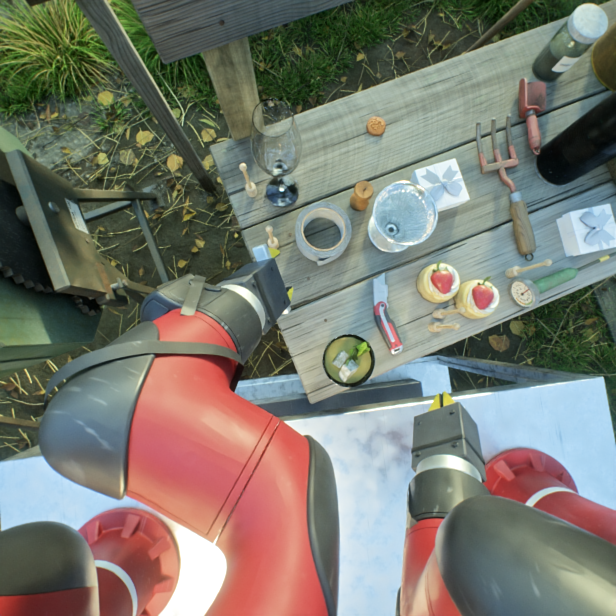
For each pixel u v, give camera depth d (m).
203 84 1.524
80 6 0.636
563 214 0.693
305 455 0.210
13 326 0.563
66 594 0.273
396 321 0.660
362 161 0.681
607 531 0.406
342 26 1.576
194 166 1.264
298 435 0.226
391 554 0.603
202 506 0.182
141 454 0.183
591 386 0.643
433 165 0.647
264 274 0.375
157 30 0.384
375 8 1.594
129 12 1.456
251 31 0.431
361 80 1.567
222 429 0.197
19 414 1.388
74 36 1.490
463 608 0.153
